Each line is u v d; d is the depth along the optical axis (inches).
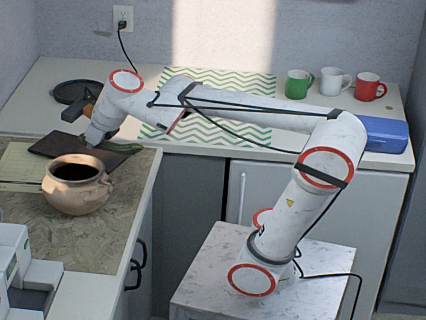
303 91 108.60
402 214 109.90
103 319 70.69
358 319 114.52
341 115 68.66
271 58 115.05
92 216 83.92
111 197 87.11
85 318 70.66
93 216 83.93
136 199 87.03
